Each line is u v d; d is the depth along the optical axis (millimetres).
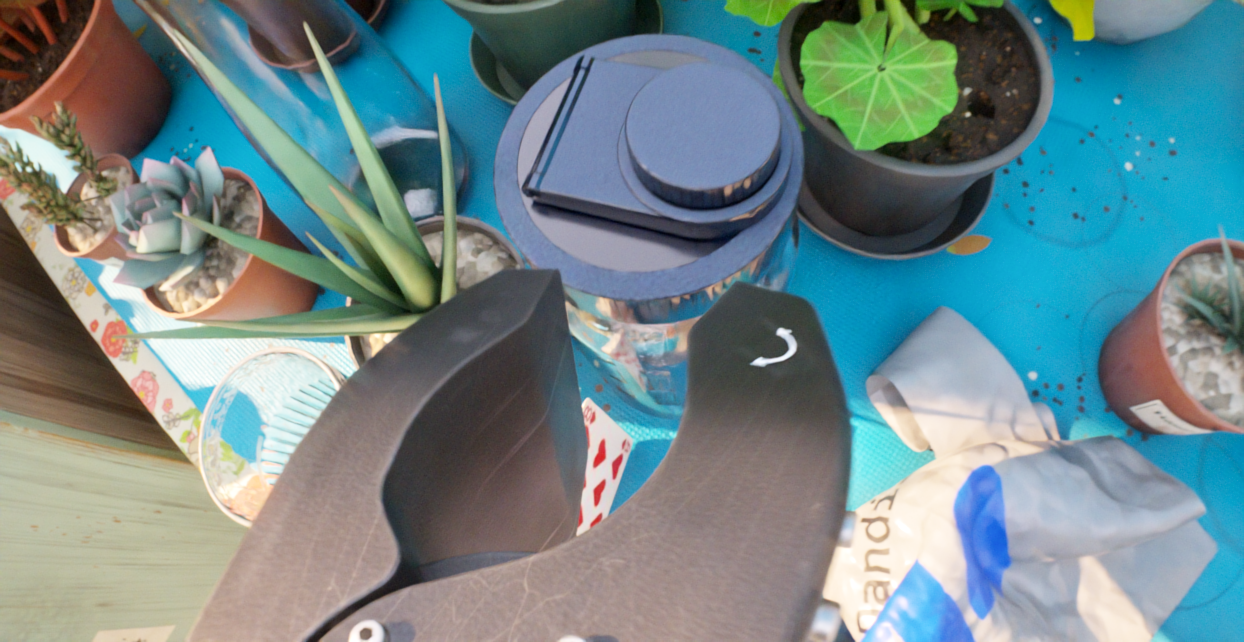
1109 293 333
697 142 171
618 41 214
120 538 487
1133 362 277
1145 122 359
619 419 356
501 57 386
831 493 81
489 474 123
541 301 130
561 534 157
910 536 274
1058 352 329
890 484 324
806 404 96
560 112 196
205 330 212
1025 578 287
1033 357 330
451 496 111
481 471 120
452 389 107
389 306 276
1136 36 350
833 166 304
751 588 72
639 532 79
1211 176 341
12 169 324
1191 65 366
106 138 445
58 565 438
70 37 388
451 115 436
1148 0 310
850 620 289
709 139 171
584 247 191
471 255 313
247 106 228
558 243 193
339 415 98
